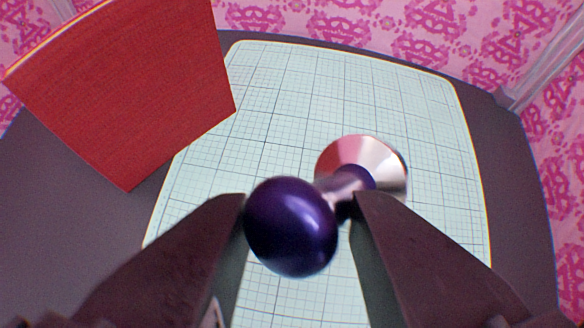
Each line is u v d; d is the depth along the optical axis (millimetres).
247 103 341
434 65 405
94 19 119
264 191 75
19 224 228
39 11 313
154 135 247
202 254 61
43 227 233
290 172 290
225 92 287
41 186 263
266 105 339
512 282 219
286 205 69
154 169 281
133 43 159
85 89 150
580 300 159
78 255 223
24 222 231
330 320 211
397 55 416
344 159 126
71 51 120
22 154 291
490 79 375
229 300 65
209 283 51
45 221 237
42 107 125
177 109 249
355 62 399
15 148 297
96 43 133
